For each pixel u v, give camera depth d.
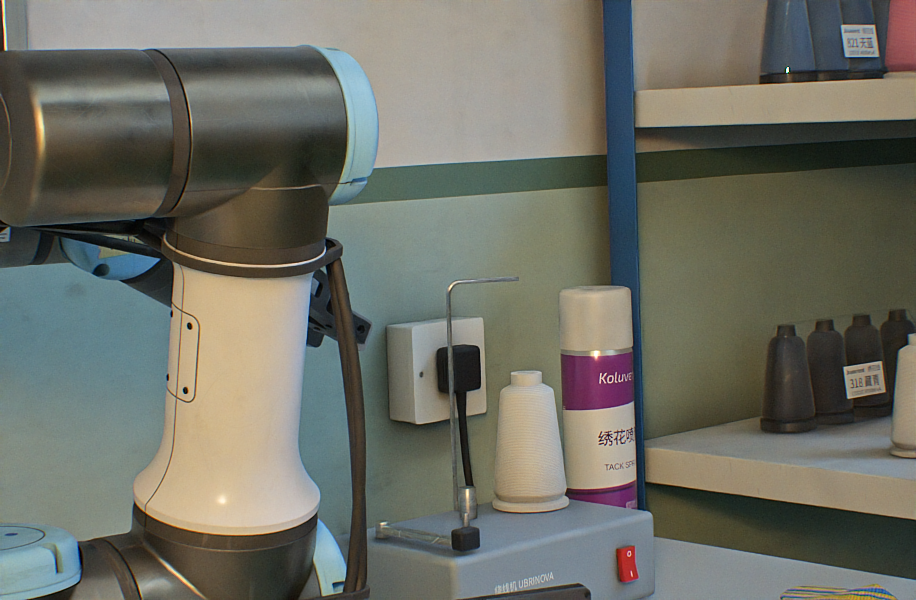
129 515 1.566
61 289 1.514
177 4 1.576
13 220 0.842
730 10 2.051
